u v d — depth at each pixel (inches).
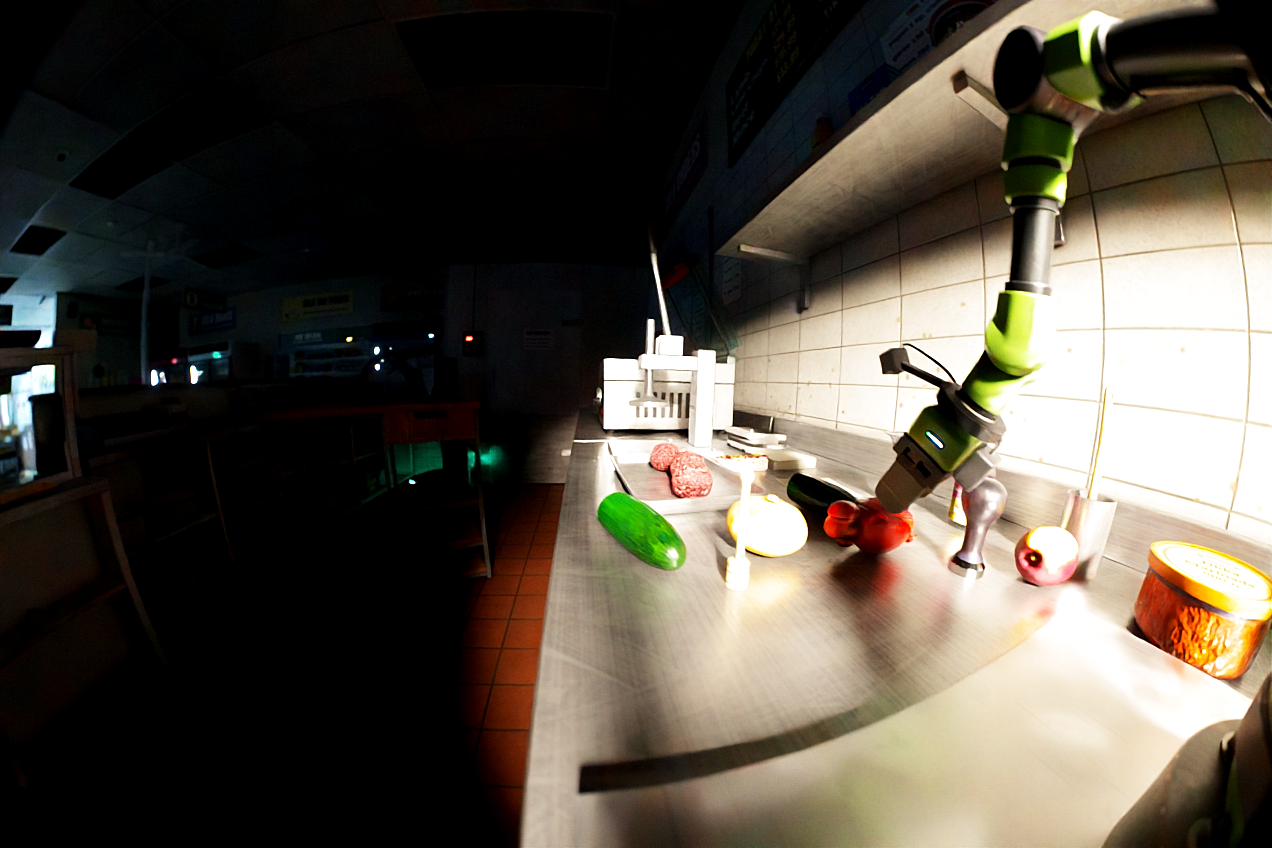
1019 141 5.05
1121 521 9.05
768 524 12.87
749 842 3.34
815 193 23.10
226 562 43.73
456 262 191.99
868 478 26.65
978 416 8.75
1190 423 5.93
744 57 43.29
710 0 40.61
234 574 44.40
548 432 140.98
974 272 17.78
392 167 88.24
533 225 150.54
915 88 10.64
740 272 55.62
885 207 22.91
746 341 55.09
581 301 134.81
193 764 14.52
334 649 42.00
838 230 28.84
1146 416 8.21
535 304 131.73
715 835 3.50
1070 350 12.16
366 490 100.37
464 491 72.29
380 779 24.74
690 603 10.83
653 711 6.61
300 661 37.28
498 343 131.72
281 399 67.03
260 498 56.01
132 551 23.09
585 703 6.76
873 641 8.34
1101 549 8.33
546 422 140.18
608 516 14.50
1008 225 14.53
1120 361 9.39
